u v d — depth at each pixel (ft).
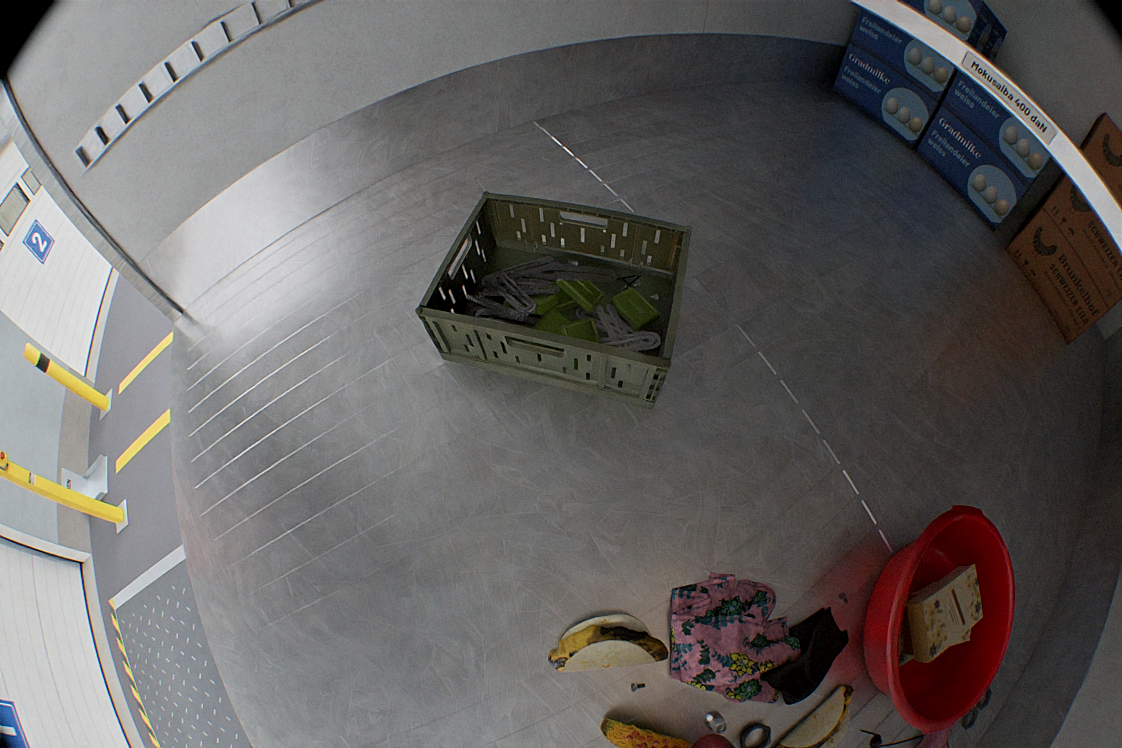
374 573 1.939
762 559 1.961
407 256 2.762
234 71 1.490
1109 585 0.904
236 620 1.759
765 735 1.567
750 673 1.516
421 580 1.935
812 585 1.889
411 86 2.539
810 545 1.972
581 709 1.684
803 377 2.367
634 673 1.755
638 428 2.249
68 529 3.668
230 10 1.050
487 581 1.942
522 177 3.085
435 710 1.665
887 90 3.516
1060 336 2.652
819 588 1.876
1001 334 2.578
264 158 2.264
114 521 4.423
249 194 2.410
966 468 2.094
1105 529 1.311
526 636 1.833
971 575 1.446
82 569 4.011
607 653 1.729
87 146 0.871
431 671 1.749
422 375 2.378
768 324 2.515
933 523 1.562
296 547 1.971
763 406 2.293
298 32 1.575
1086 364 2.512
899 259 2.832
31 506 2.577
